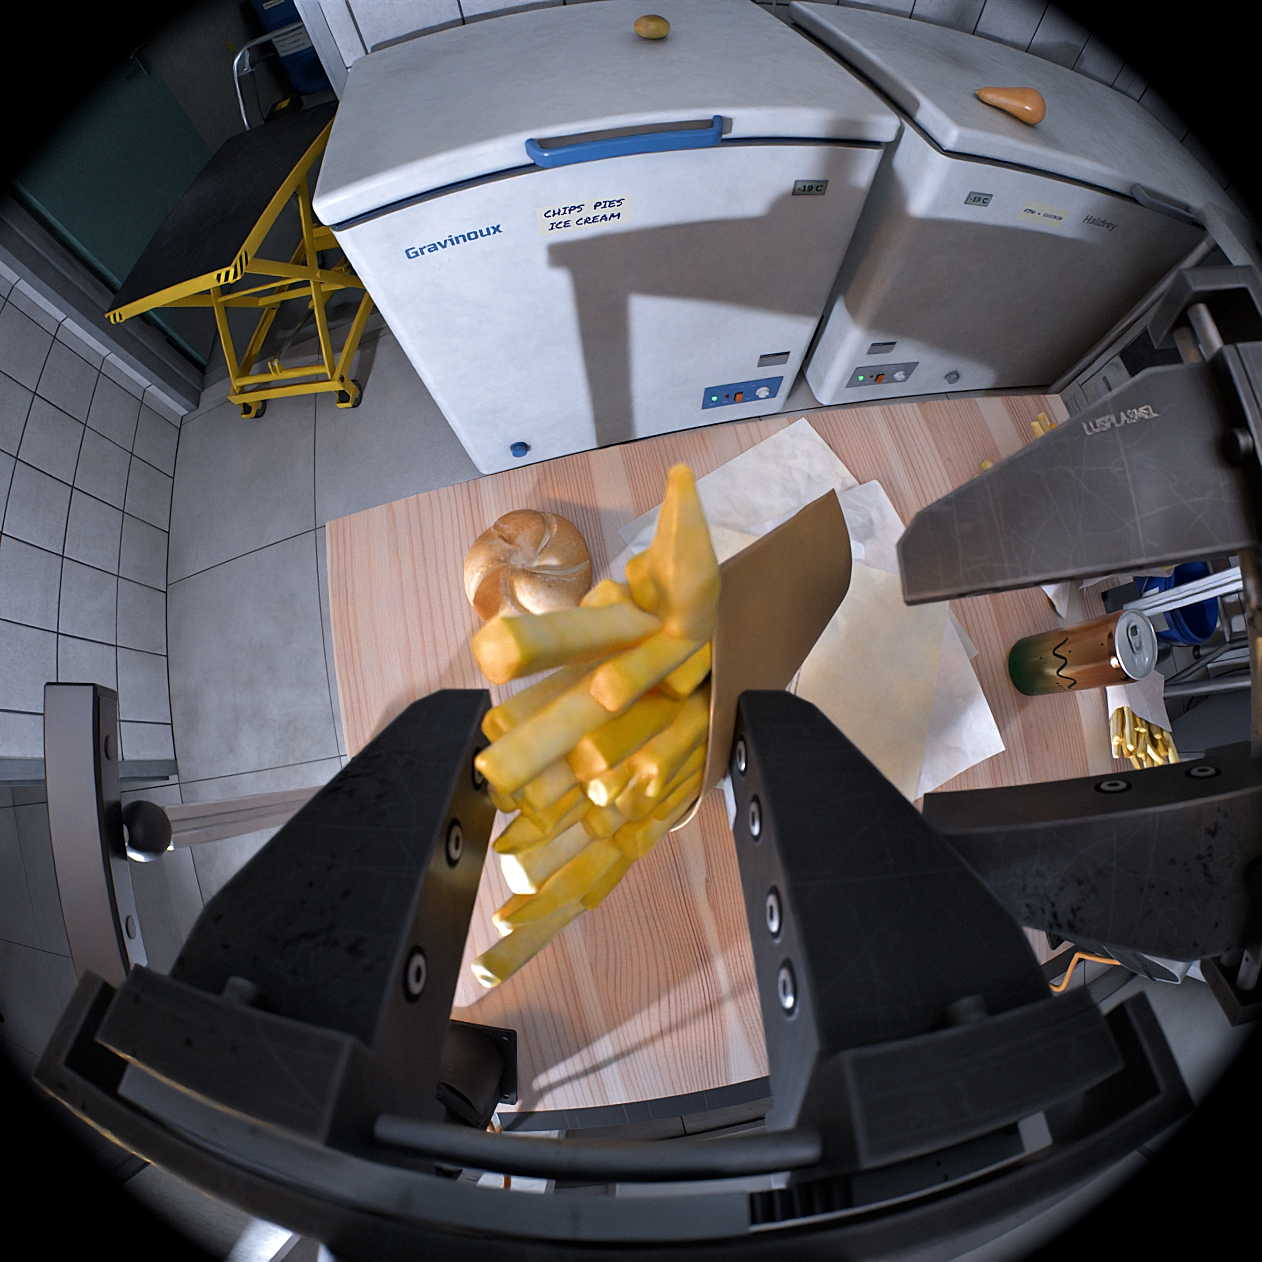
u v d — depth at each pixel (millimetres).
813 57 488
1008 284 797
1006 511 75
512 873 95
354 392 1288
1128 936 58
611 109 452
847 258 871
